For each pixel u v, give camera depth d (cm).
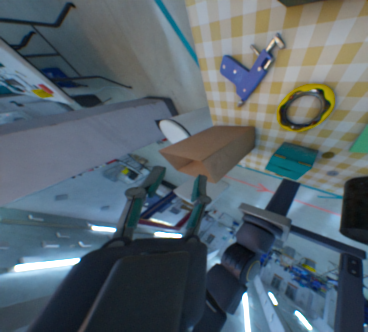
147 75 117.9
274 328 515.3
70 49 141.7
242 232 32.2
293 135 30.5
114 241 7.4
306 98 23.1
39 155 80.9
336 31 15.8
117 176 547.7
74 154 93.5
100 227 561.9
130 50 103.9
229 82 27.4
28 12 125.0
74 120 85.2
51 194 429.4
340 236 206.8
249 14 18.0
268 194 206.9
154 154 353.2
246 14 18.2
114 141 109.2
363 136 23.0
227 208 507.4
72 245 366.7
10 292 204.0
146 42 91.5
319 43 17.2
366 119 21.4
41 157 82.0
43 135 78.2
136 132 119.4
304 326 801.8
